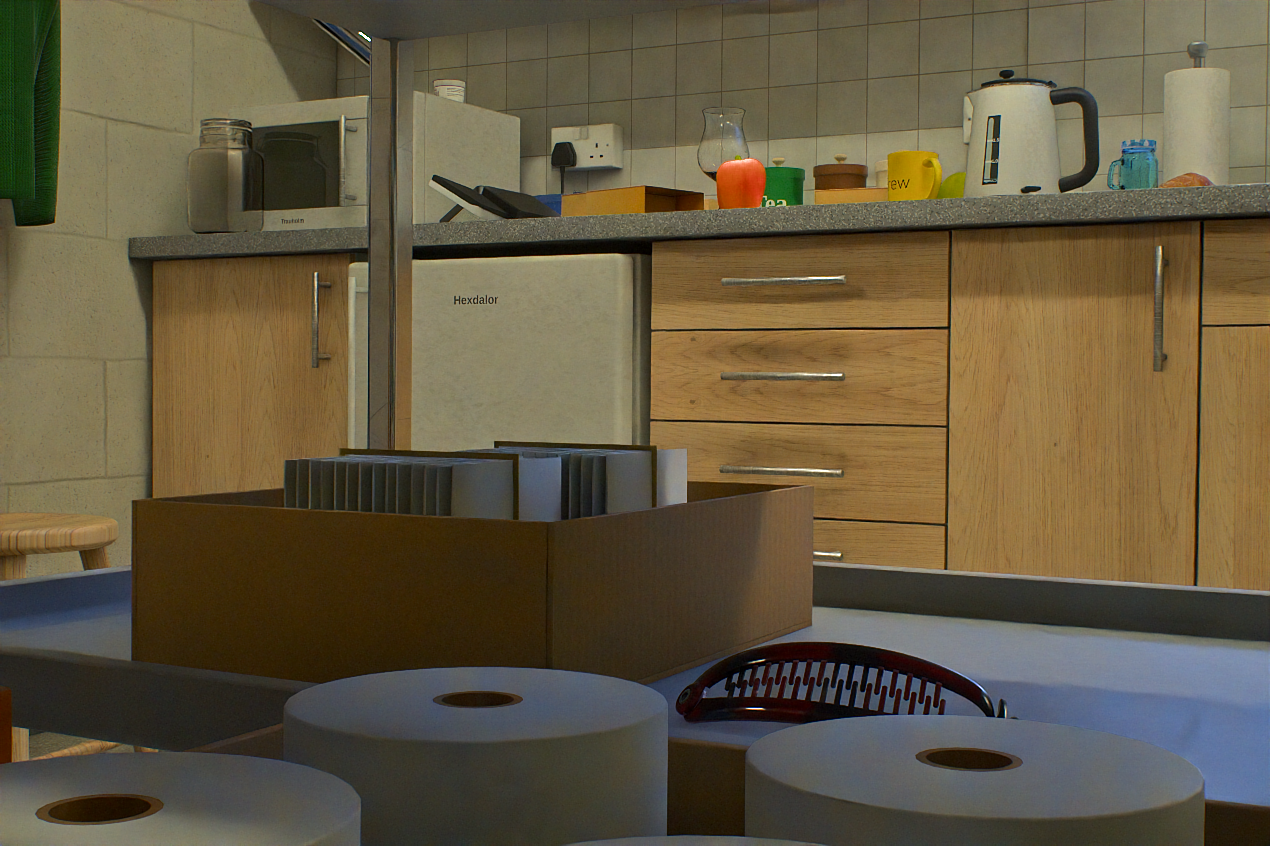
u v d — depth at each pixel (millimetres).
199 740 539
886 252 2429
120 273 3108
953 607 858
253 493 737
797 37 3111
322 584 630
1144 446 2252
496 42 3441
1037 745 260
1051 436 2314
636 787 275
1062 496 2308
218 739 535
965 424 2374
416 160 3031
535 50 3395
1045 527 2320
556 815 263
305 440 2970
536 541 586
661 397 2615
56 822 210
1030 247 2325
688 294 2589
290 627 637
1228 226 2195
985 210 2315
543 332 2664
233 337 3049
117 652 717
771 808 237
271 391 3007
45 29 2778
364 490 656
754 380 2536
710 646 706
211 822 210
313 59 3583
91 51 3036
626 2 923
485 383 2720
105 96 3068
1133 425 2259
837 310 2468
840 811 225
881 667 563
